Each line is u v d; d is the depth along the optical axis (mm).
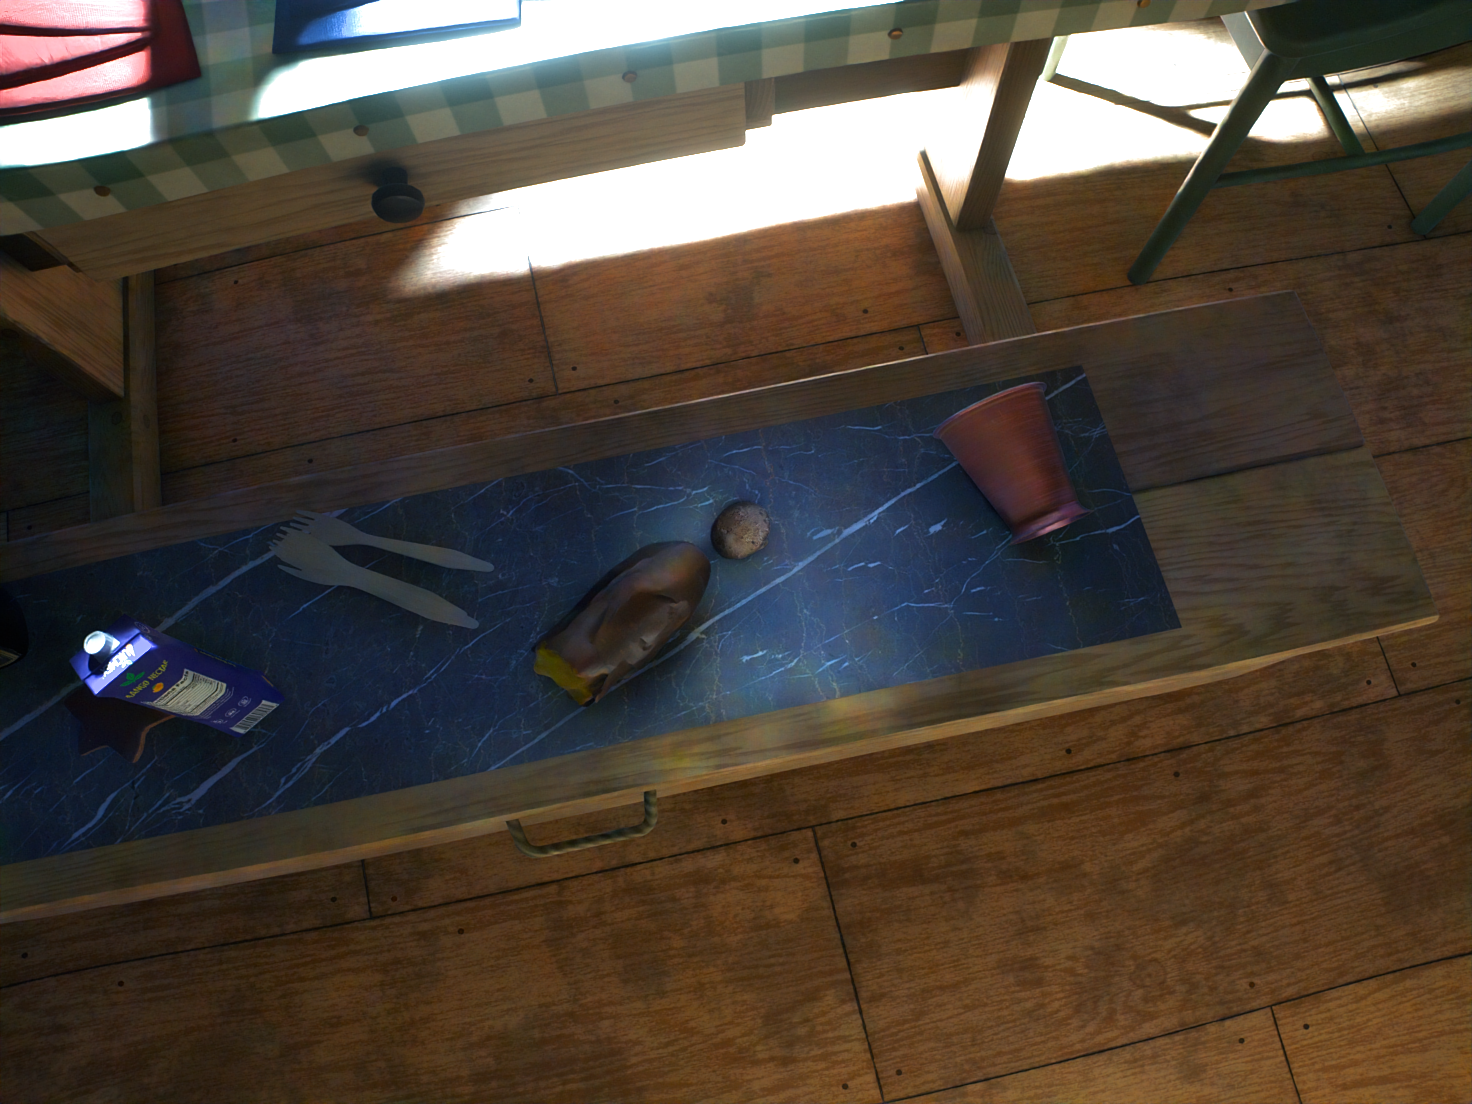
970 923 1102
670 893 1117
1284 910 1097
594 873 1125
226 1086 1065
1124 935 1095
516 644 739
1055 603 740
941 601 742
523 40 526
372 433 1281
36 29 528
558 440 785
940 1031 1071
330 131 536
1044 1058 1061
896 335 1306
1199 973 1081
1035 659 729
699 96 593
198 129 516
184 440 1284
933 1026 1073
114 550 767
